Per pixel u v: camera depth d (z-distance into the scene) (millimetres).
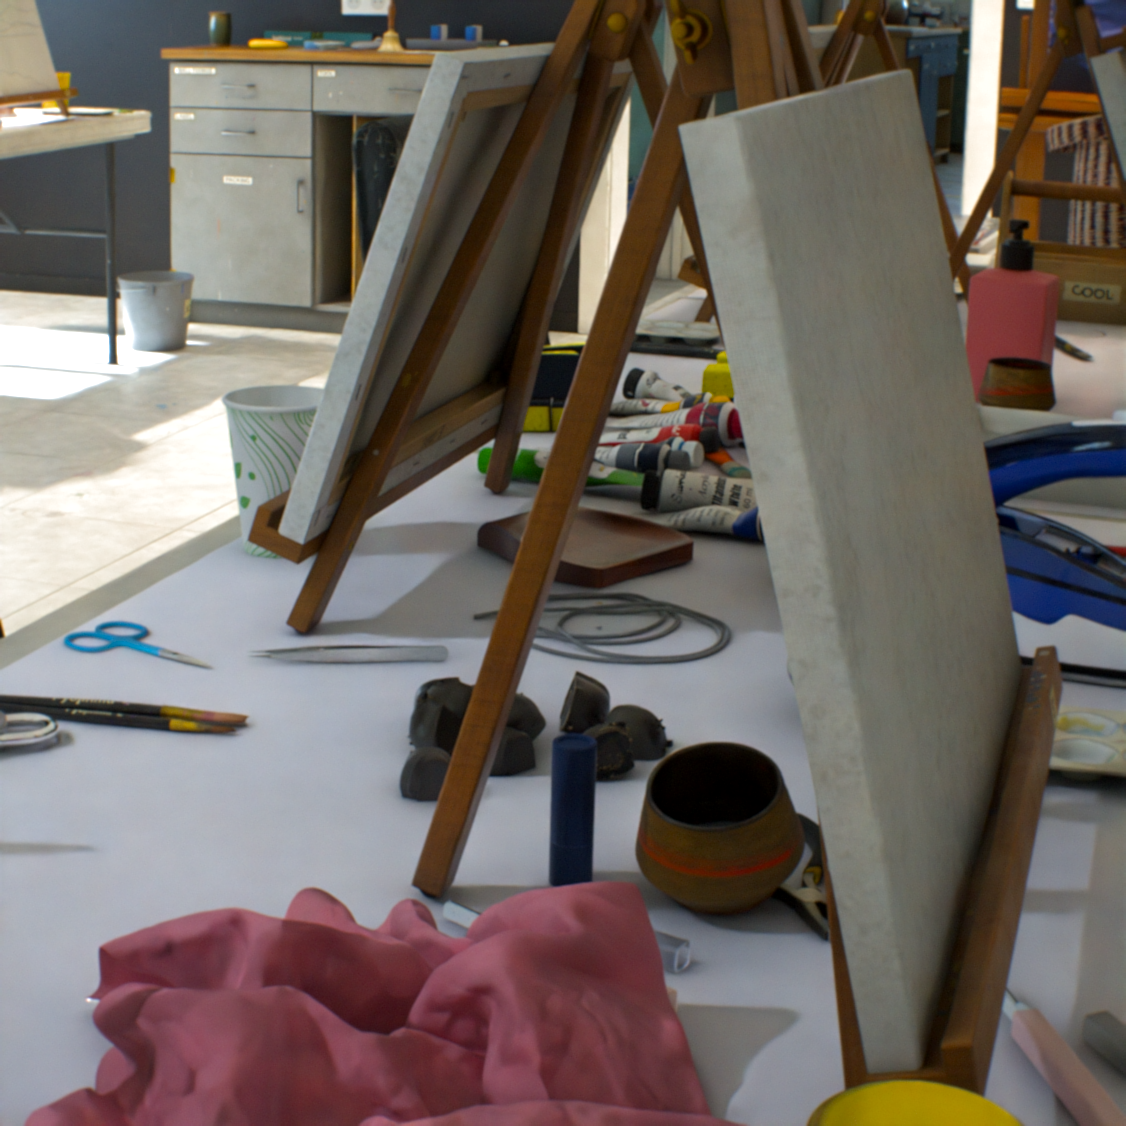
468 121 1225
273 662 1210
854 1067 673
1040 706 925
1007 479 1236
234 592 1339
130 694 1150
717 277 589
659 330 2303
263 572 1385
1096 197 2563
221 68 6306
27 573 3898
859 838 622
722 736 1111
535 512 838
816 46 2303
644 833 891
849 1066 674
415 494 1598
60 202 7084
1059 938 877
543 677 1194
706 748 911
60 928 865
